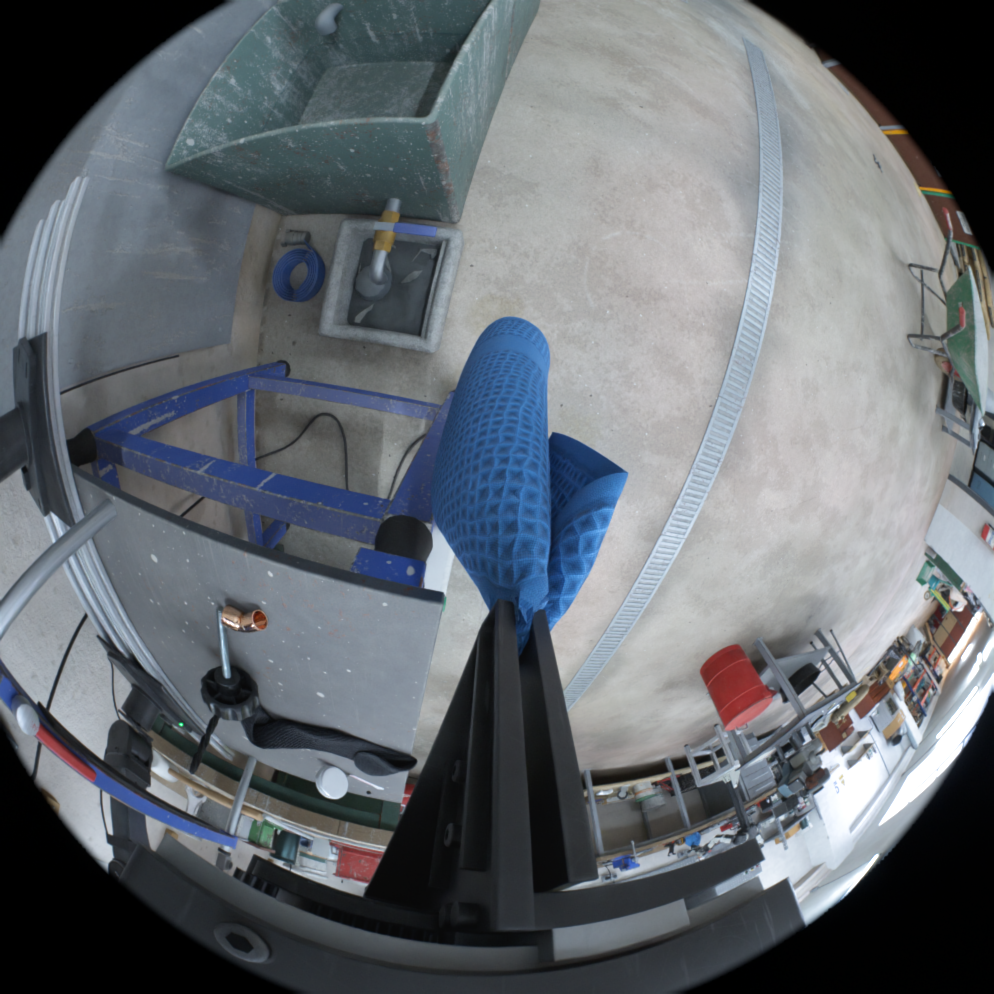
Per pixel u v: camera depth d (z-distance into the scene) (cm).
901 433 88.7
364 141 27.8
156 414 37.5
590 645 130.4
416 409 69.0
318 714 25.8
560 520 12.7
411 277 73.4
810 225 57.1
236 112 22.7
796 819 121.9
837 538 115.0
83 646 23.3
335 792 30.2
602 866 149.9
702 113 45.3
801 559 118.2
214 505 73.9
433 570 37.0
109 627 21.8
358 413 88.9
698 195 61.1
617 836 182.5
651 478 98.3
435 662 133.2
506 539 10.6
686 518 104.3
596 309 78.2
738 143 48.5
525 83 47.5
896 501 108.4
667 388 86.6
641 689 150.9
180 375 50.9
